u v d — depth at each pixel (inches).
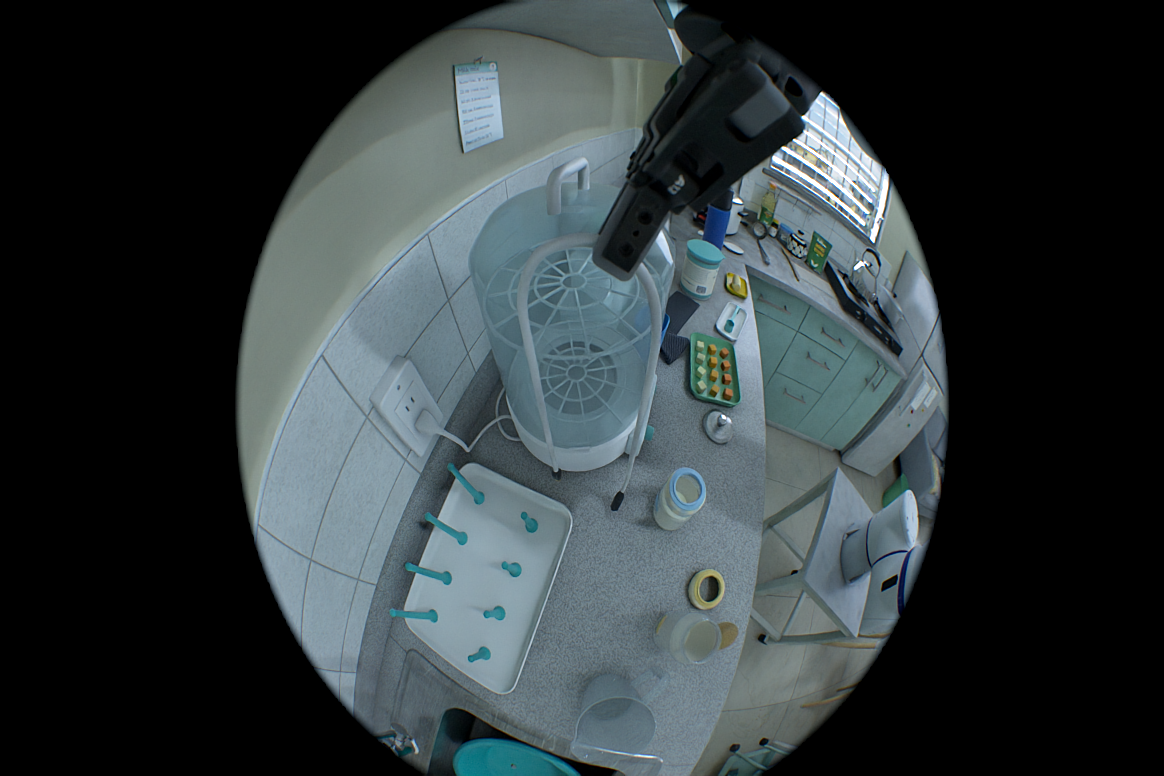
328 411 7.70
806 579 18.82
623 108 30.76
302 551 5.57
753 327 26.27
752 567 14.48
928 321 15.79
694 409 20.79
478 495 16.41
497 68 8.38
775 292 35.84
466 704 9.62
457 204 12.21
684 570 14.84
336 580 7.73
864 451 44.72
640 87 32.41
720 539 15.69
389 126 5.30
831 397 43.03
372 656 8.86
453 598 13.43
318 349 6.56
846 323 30.01
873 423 40.19
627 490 17.61
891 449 38.08
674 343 23.18
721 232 28.11
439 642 11.68
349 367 8.61
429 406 13.54
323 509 7.47
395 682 9.09
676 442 19.36
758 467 18.17
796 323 37.41
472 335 17.88
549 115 16.11
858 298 29.87
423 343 13.40
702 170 3.16
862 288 27.24
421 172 8.75
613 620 13.45
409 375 11.54
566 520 16.35
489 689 10.08
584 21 6.35
